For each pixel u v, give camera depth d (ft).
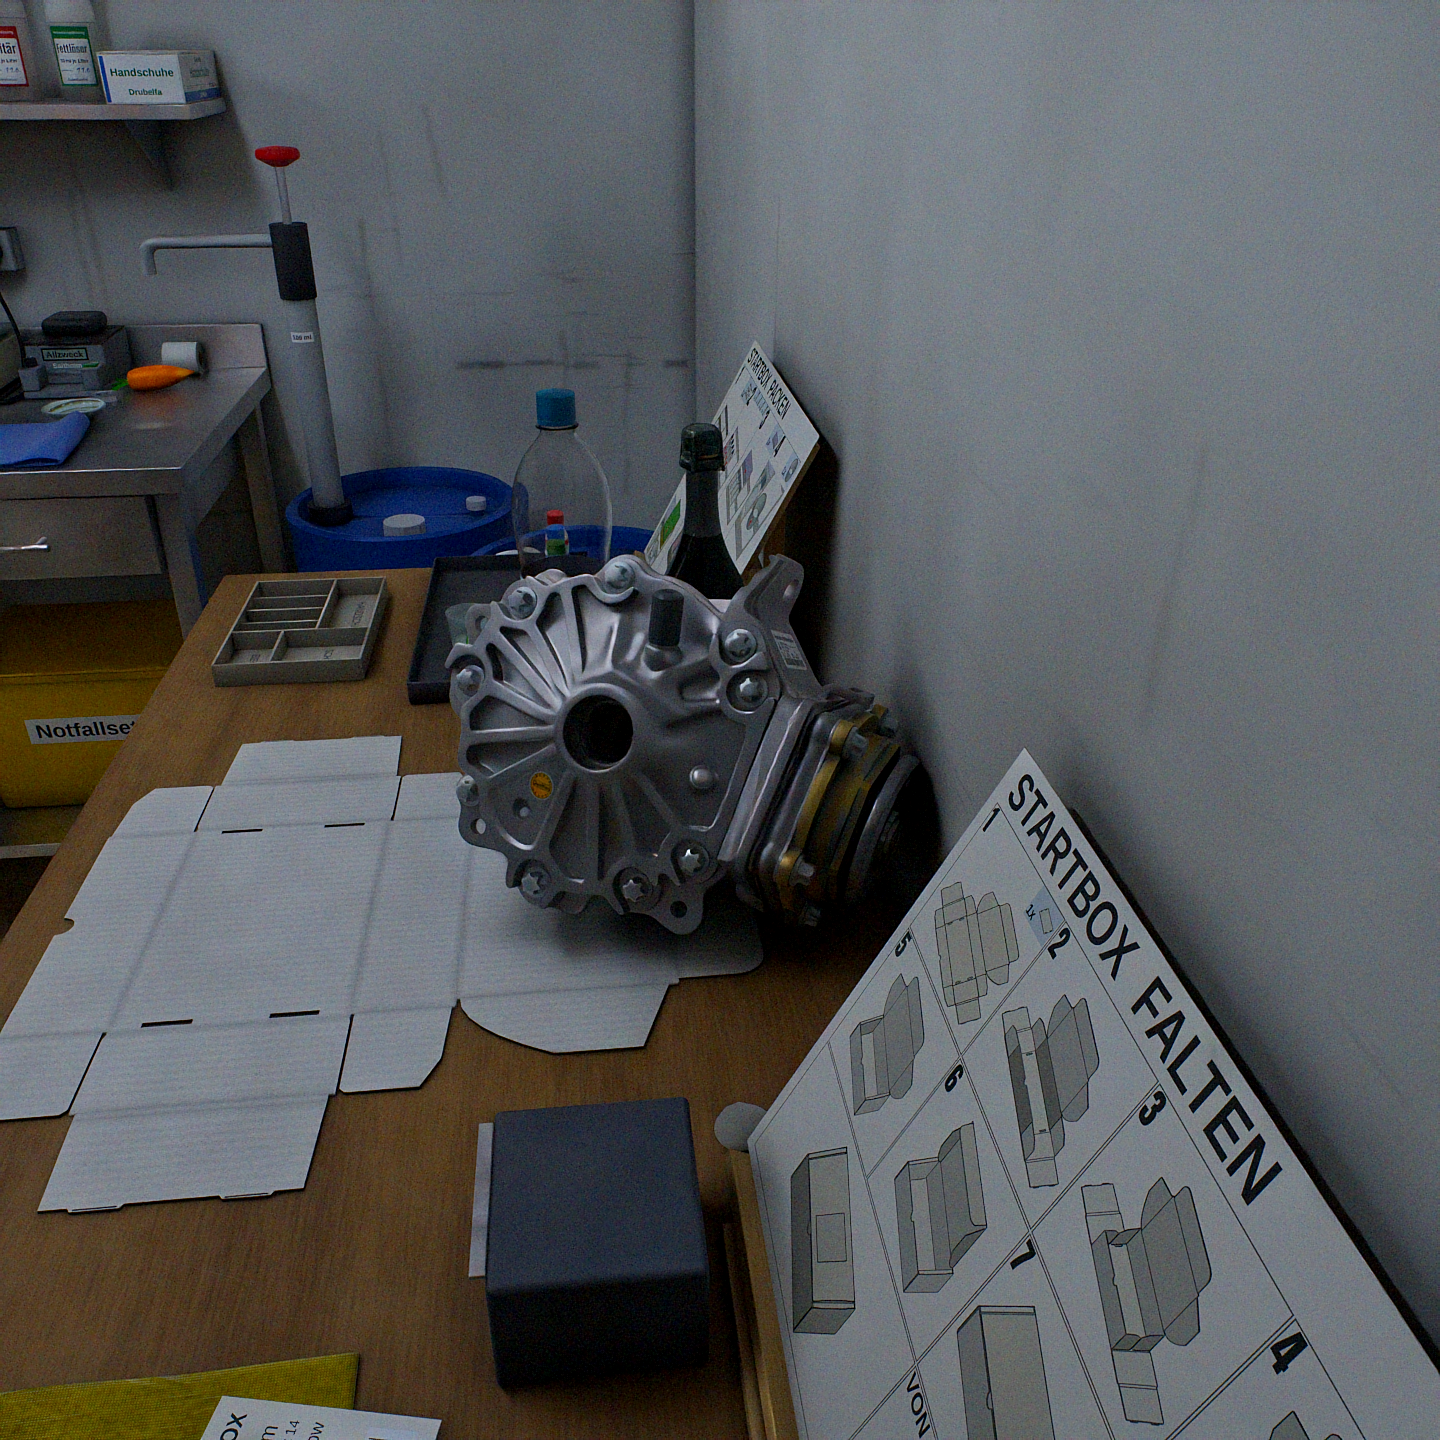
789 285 4.603
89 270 7.561
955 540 2.729
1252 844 1.560
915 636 3.100
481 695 3.089
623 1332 2.088
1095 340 1.949
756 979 3.047
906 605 3.171
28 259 7.495
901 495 3.164
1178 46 1.642
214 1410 2.076
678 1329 2.101
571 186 7.649
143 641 7.419
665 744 2.915
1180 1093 1.539
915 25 2.831
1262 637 1.512
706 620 2.965
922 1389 1.759
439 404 8.173
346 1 7.064
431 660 4.561
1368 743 1.317
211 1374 2.132
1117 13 1.815
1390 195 1.237
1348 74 1.293
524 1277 2.029
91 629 7.565
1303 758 1.438
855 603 3.763
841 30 3.561
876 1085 2.159
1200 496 1.645
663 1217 2.133
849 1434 1.867
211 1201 2.461
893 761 3.058
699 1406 2.098
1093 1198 1.604
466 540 7.123
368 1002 2.954
